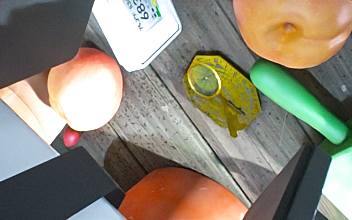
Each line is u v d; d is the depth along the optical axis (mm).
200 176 446
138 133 472
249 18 224
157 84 408
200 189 428
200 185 434
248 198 441
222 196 430
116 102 398
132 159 509
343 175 331
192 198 415
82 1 112
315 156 93
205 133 411
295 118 342
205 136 414
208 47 348
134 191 445
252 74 288
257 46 239
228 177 432
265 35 229
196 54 359
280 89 283
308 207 78
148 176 477
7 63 101
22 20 95
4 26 91
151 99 426
